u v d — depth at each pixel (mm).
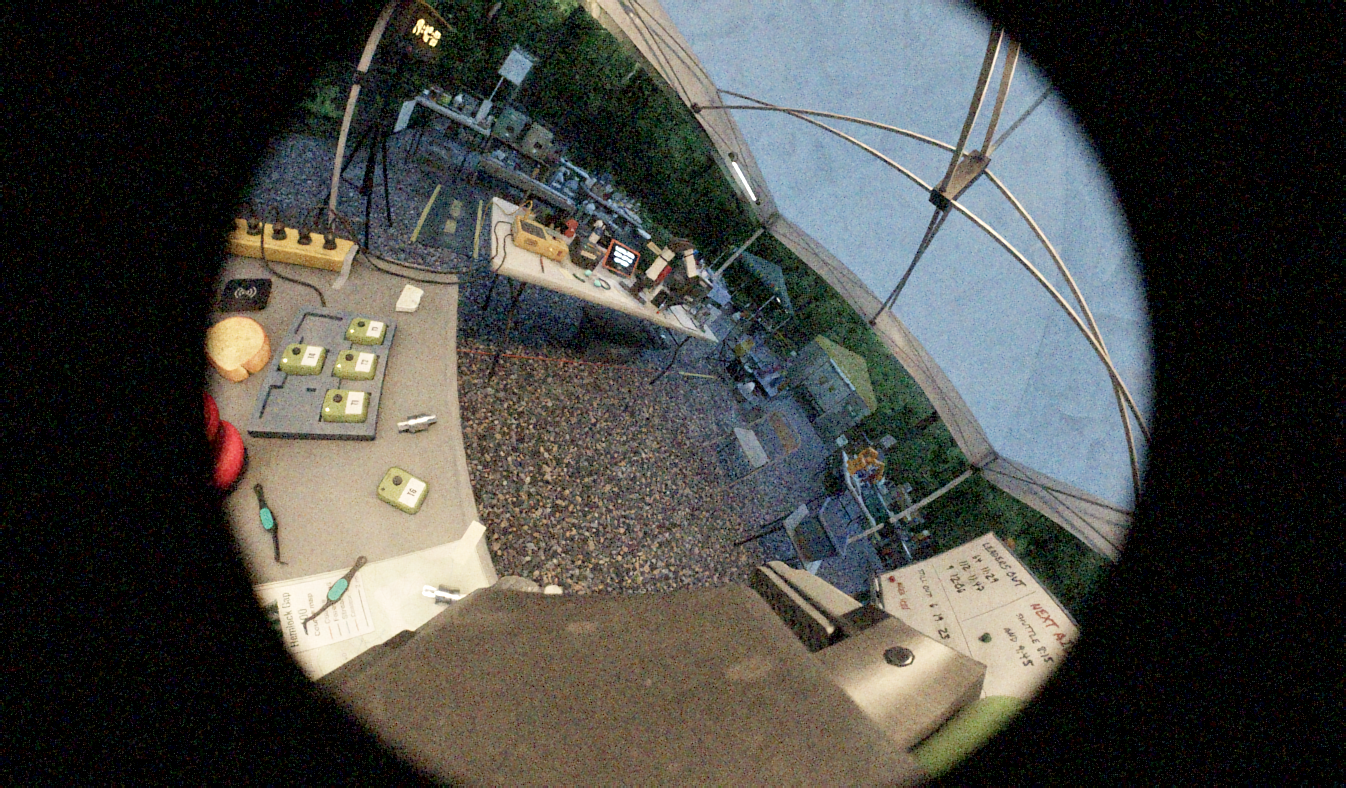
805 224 2059
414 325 391
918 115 644
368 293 324
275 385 129
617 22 588
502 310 1559
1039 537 10373
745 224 14253
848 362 7438
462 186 2061
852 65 577
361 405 229
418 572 197
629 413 1903
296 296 188
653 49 759
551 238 980
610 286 1260
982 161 369
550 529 962
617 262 1439
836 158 1231
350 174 875
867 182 1236
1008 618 278
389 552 184
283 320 162
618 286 1338
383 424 264
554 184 2875
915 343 1597
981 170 383
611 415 1750
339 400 202
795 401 8278
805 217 1992
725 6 503
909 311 1521
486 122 1694
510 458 1035
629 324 2165
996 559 491
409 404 316
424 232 1312
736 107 926
